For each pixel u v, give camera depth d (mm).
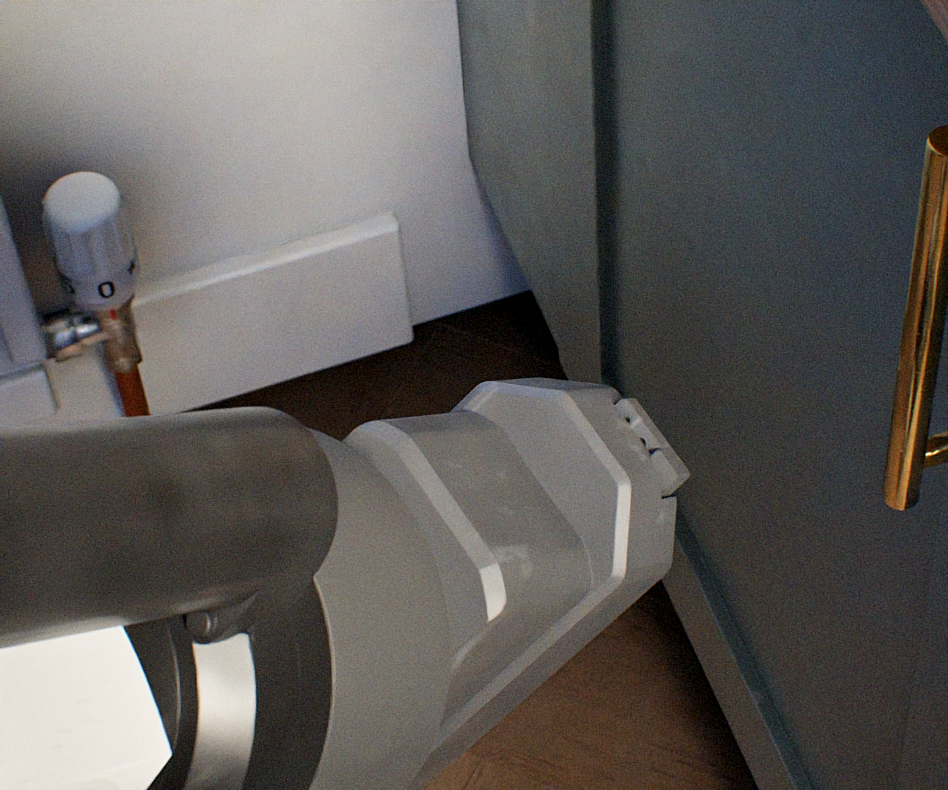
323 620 480
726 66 1040
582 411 563
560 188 1369
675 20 1092
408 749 510
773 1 958
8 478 390
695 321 1210
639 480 561
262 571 444
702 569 1340
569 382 584
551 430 564
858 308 969
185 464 426
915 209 877
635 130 1212
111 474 409
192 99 1499
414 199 1631
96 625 415
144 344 1628
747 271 1100
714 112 1076
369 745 496
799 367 1067
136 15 1436
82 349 1514
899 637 1044
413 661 503
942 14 656
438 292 1710
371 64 1526
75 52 1442
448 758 603
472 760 1532
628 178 1253
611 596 564
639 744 1532
